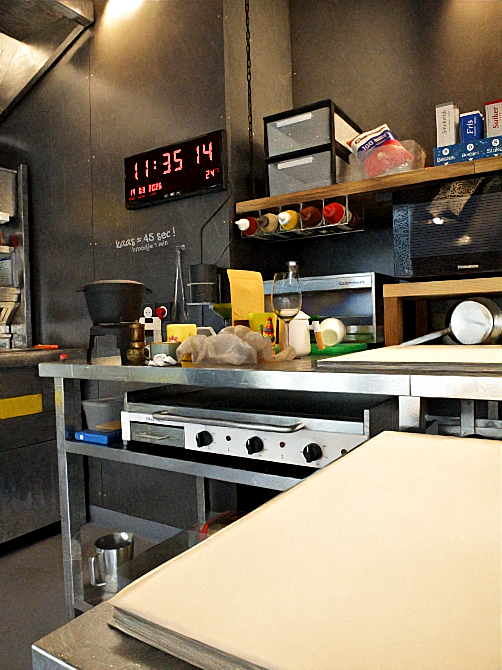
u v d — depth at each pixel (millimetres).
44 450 2302
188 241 2110
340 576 357
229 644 282
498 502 489
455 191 1474
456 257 1480
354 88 2309
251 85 2155
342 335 1570
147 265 2243
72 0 2268
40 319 2688
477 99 2024
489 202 1425
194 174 2028
